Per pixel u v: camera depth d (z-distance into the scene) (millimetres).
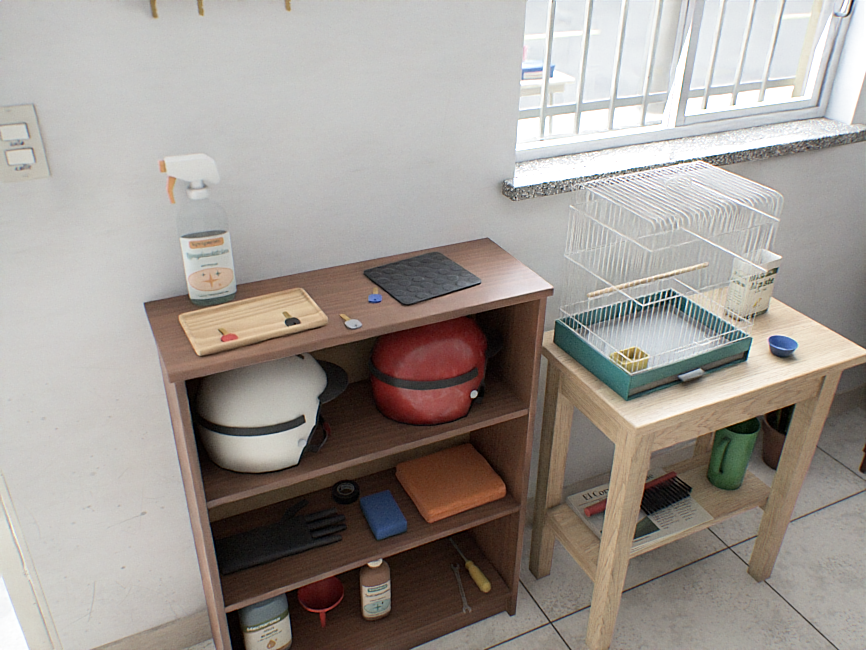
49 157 1213
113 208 1291
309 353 1573
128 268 1348
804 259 2176
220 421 1349
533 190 1590
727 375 1565
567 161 1709
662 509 1855
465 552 1963
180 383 1206
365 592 1731
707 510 1871
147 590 1693
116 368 1424
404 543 1618
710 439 2048
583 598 1950
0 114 1151
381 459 1796
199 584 1751
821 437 2523
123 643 1720
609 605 1723
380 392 1519
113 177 1268
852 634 1869
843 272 2287
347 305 1375
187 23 1211
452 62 1436
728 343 1637
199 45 1233
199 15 1213
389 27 1354
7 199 1214
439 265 1510
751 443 1859
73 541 1554
